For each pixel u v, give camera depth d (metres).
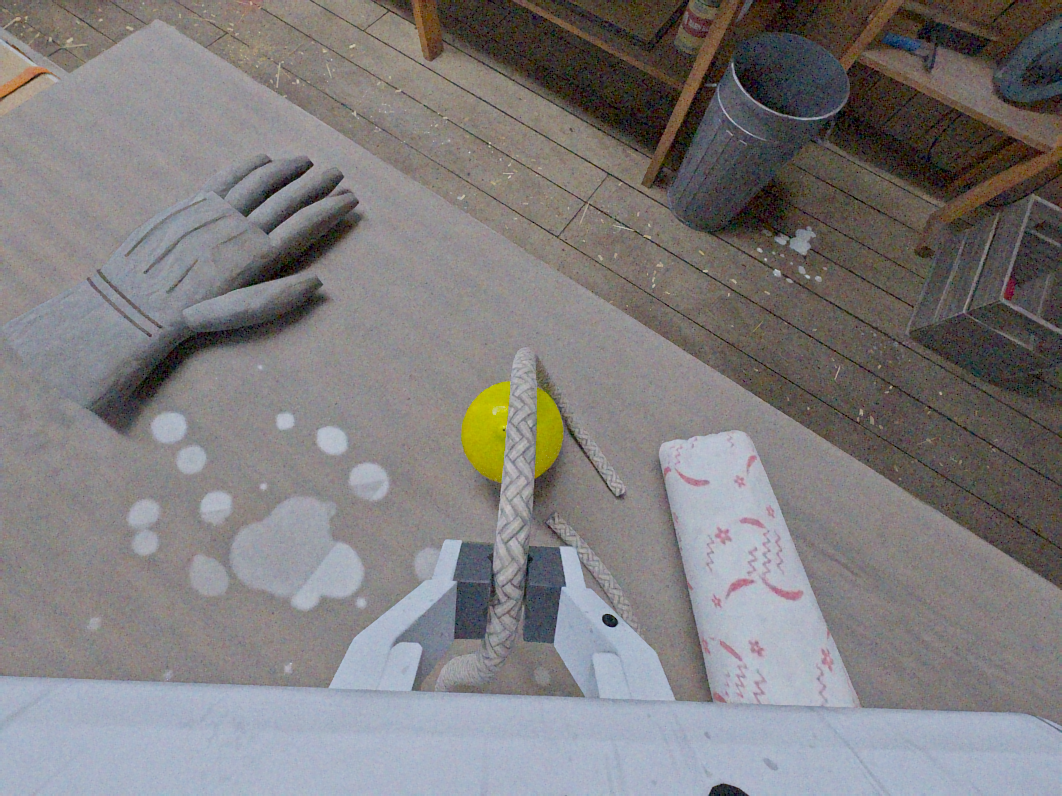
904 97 1.291
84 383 0.210
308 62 1.344
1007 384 1.120
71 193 0.277
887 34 1.035
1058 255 1.089
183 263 0.230
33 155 0.285
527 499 0.093
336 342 0.255
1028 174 1.033
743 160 0.941
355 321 0.260
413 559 0.219
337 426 0.238
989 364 1.065
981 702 0.213
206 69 0.318
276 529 0.220
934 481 1.023
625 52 1.045
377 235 0.281
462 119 1.305
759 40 0.895
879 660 0.217
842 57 1.062
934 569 0.233
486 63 1.388
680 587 0.222
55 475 0.221
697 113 1.373
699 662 0.212
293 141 0.301
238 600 0.208
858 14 1.200
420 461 0.235
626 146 1.308
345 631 0.207
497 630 0.093
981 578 0.233
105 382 0.214
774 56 0.933
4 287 0.253
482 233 0.286
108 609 0.204
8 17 1.327
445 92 1.337
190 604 0.206
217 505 0.221
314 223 0.255
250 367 0.246
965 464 1.042
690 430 0.250
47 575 0.207
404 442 0.238
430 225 0.286
